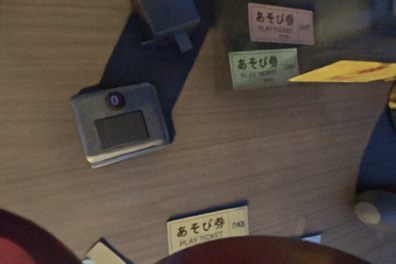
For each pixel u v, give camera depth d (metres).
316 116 0.232
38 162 0.148
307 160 0.228
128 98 0.124
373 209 0.212
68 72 0.154
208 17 0.190
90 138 0.118
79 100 0.116
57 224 0.152
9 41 0.143
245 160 0.203
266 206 0.211
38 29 0.148
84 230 0.158
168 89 0.178
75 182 0.156
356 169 0.253
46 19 0.150
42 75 0.149
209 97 0.191
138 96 0.126
